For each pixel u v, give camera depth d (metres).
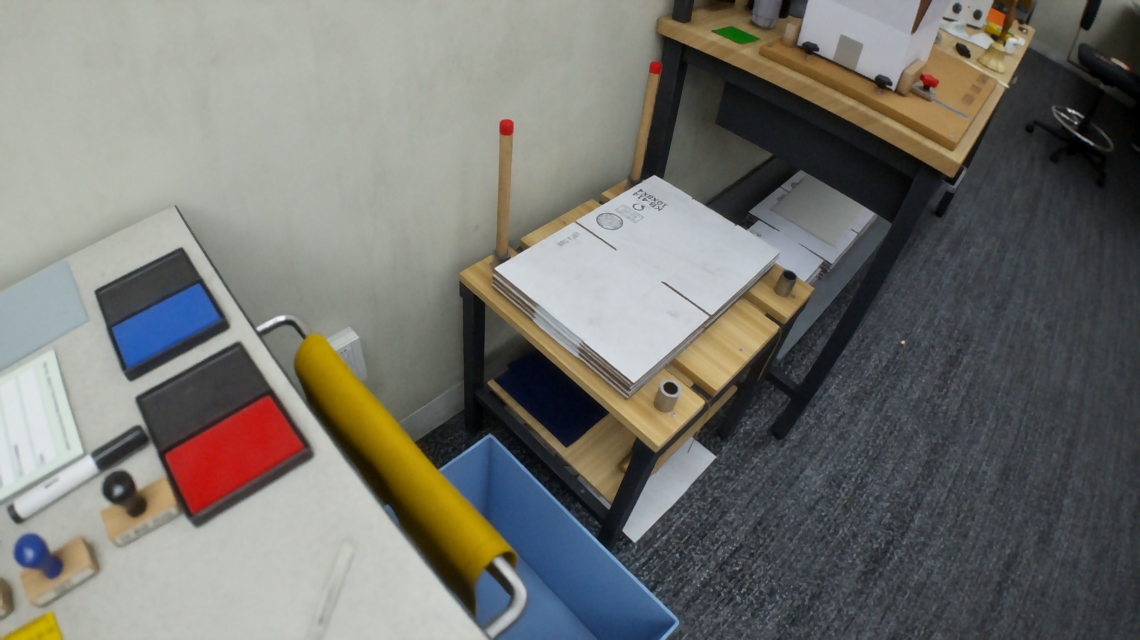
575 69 1.072
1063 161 2.497
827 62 0.975
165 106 0.638
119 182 0.649
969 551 1.119
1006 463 1.275
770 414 1.457
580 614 1.066
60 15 0.504
